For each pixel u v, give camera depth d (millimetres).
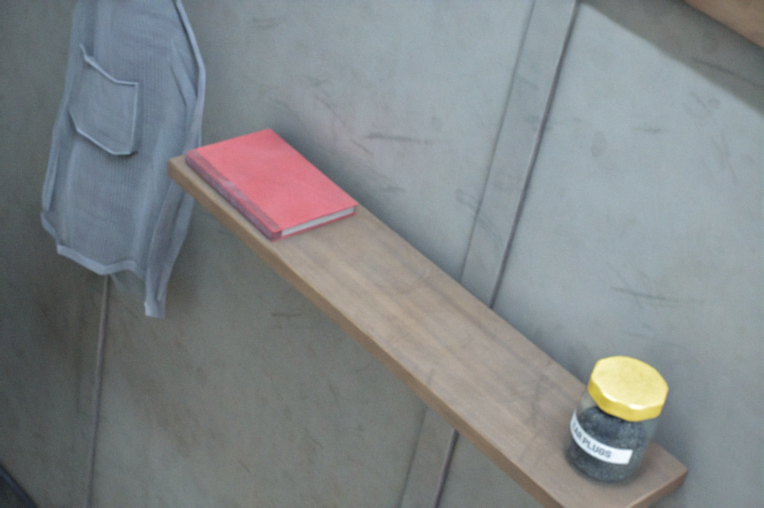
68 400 2176
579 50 1262
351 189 1544
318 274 1420
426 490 1586
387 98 1461
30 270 2145
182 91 1616
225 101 1665
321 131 1553
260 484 1848
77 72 1742
